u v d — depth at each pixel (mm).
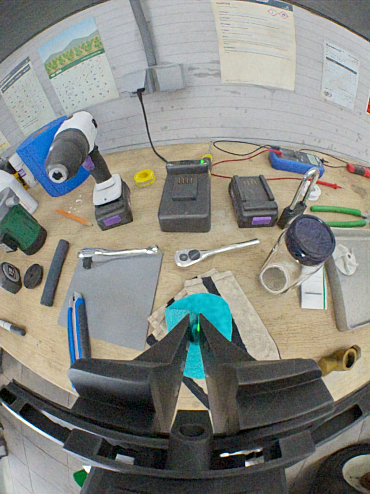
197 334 104
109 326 262
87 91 370
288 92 303
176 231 330
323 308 211
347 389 128
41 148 348
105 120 466
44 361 241
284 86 291
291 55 197
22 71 238
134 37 232
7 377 933
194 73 324
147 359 63
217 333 83
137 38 235
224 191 376
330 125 331
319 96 269
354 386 124
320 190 318
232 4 106
